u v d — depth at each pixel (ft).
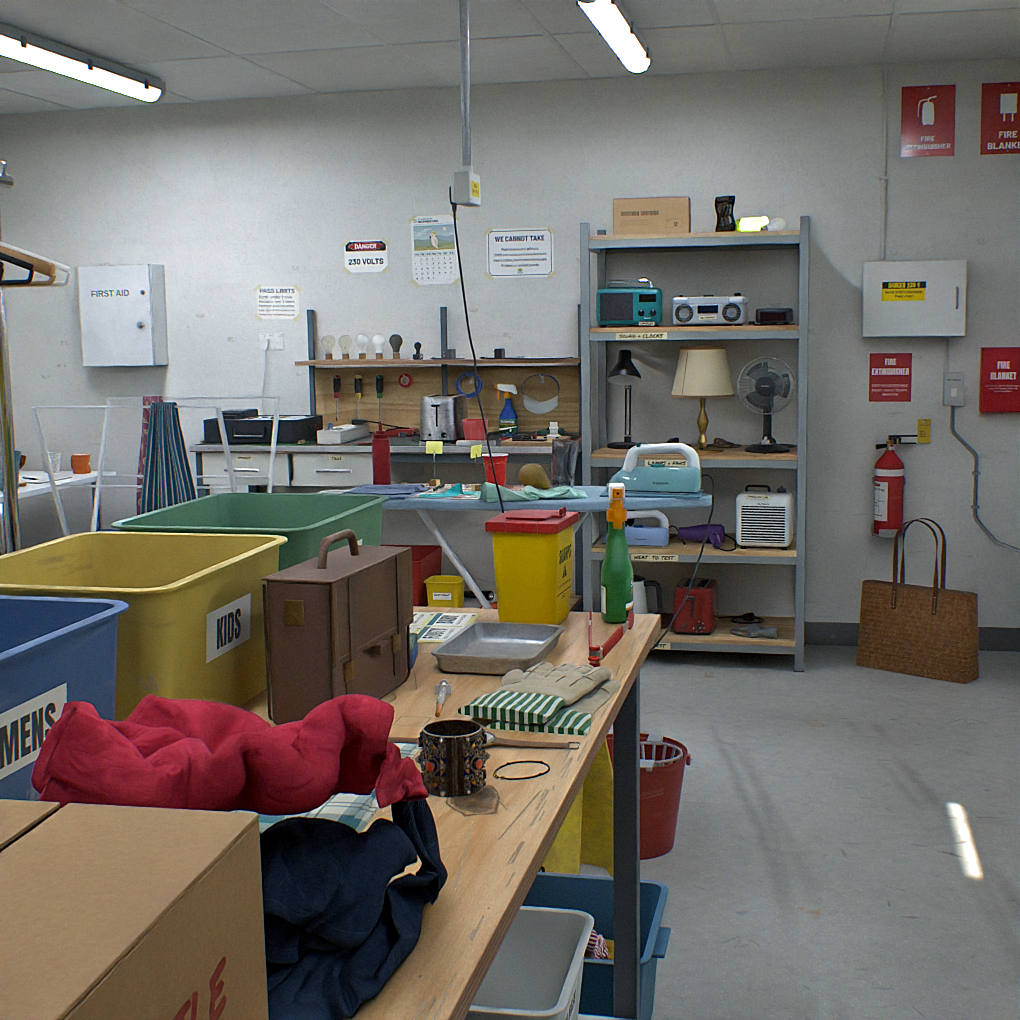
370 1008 3.097
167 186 19.937
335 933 3.207
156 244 20.102
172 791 3.004
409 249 19.252
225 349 20.085
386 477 13.615
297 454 17.950
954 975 9.188
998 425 17.804
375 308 19.484
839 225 17.905
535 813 4.330
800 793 12.836
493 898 3.690
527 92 18.576
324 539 5.438
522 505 12.487
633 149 18.365
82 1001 2.032
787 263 18.122
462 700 5.652
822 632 18.657
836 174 17.824
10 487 7.744
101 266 19.812
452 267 19.142
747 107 17.957
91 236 20.319
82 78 16.071
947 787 12.913
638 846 7.261
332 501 7.379
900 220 17.724
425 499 12.721
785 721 15.158
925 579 18.288
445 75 17.956
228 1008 2.617
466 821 4.270
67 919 2.284
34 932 2.234
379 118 19.087
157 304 19.926
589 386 17.381
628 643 6.609
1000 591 18.089
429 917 3.576
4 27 14.222
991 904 10.298
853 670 17.306
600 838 10.728
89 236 20.326
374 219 19.306
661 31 15.407
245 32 15.086
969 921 10.015
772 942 9.751
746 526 17.302
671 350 18.627
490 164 18.828
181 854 2.566
